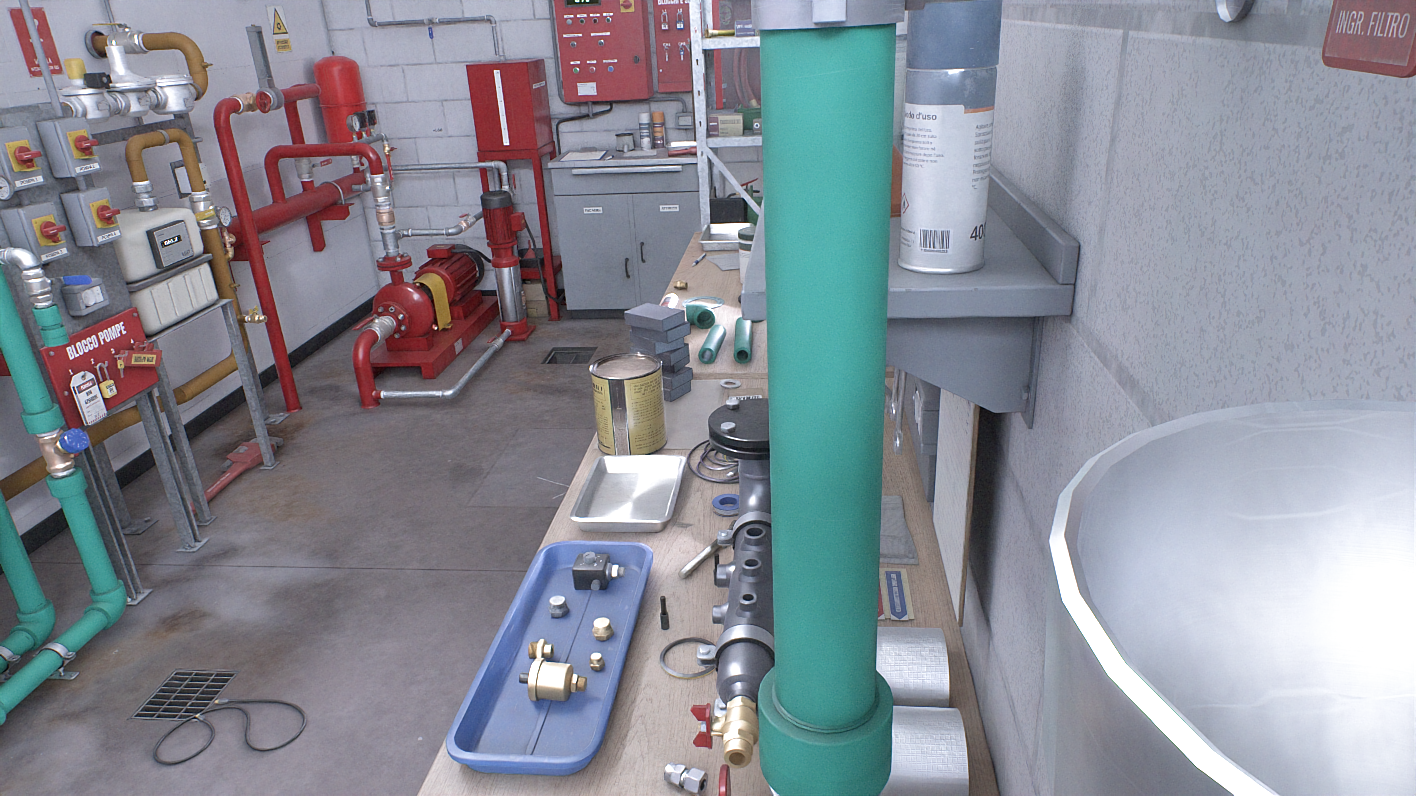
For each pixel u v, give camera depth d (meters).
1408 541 0.139
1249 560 0.143
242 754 2.219
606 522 1.392
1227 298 0.412
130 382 2.797
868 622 0.528
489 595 2.776
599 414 1.622
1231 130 0.407
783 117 0.415
